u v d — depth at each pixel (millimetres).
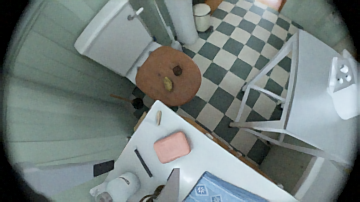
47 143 268
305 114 229
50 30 357
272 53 1032
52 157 249
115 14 482
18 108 234
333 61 212
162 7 886
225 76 1102
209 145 285
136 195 298
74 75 626
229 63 1115
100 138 537
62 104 495
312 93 230
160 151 280
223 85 1091
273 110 949
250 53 1085
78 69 632
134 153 322
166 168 296
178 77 708
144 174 305
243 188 245
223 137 1012
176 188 61
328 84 214
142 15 794
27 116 256
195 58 1199
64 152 304
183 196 273
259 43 1080
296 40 279
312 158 398
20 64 293
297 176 436
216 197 245
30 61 337
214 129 1041
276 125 288
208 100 1098
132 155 322
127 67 804
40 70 409
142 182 302
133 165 316
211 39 1201
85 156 370
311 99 229
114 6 472
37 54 356
